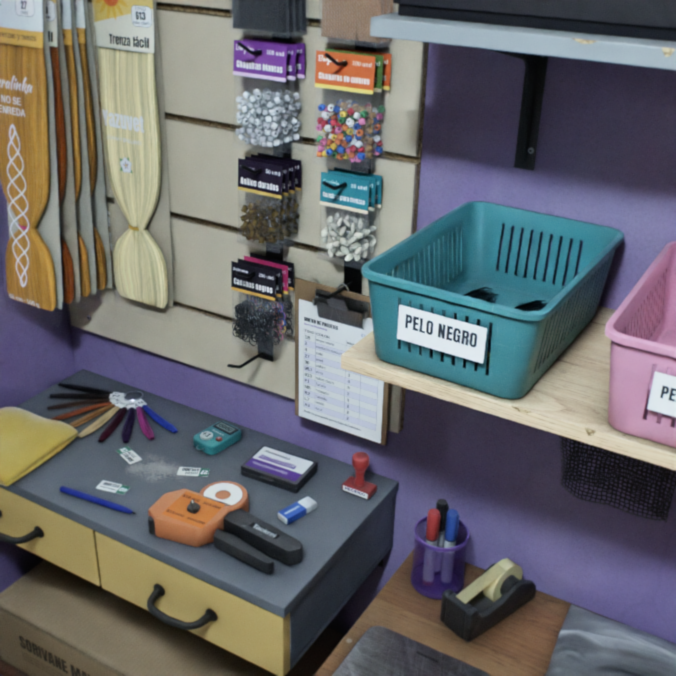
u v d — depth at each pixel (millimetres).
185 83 1340
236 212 1385
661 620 1294
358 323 1298
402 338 964
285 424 1531
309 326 1355
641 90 1032
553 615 1328
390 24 880
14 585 1706
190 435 1552
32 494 1397
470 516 1401
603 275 1076
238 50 1205
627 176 1078
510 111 1121
